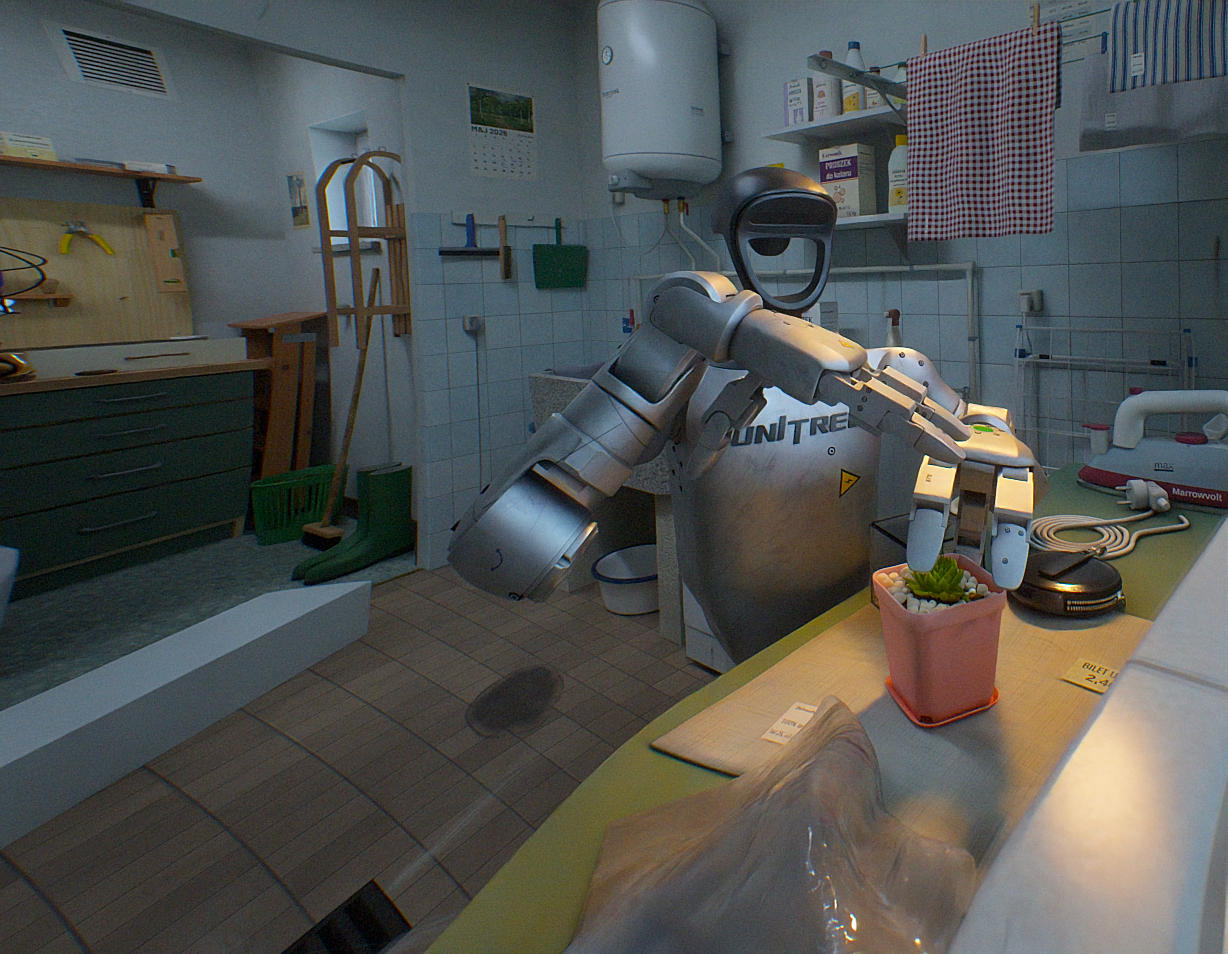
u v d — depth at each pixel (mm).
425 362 2958
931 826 388
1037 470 730
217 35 2663
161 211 3955
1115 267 1922
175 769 2115
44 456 3412
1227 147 1744
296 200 4075
